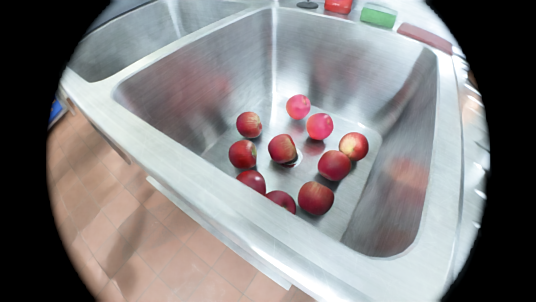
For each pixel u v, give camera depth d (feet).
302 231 0.526
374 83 1.740
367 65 1.667
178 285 2.874
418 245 0.488
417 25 1.479
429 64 1.301
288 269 0.468
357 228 1.210
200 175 0.638
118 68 2.283
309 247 0.501
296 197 1.652
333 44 1.713
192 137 1.741
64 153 4.563
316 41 1.783
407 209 0.668
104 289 2.743
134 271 2.971
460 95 0.939
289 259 0.480
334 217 1.542
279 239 0.515
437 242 0.487
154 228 3.424
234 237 0.544
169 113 1.426
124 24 2.073
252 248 0.506
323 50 1.807
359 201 1.599
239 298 2.779
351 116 2.131
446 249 0.472
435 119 0.800
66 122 5.354
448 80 0.988
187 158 0.681
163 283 2.883
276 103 2.398
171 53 1.221
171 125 1.490
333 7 1.603
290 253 0.490
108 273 2.916
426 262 0.459
